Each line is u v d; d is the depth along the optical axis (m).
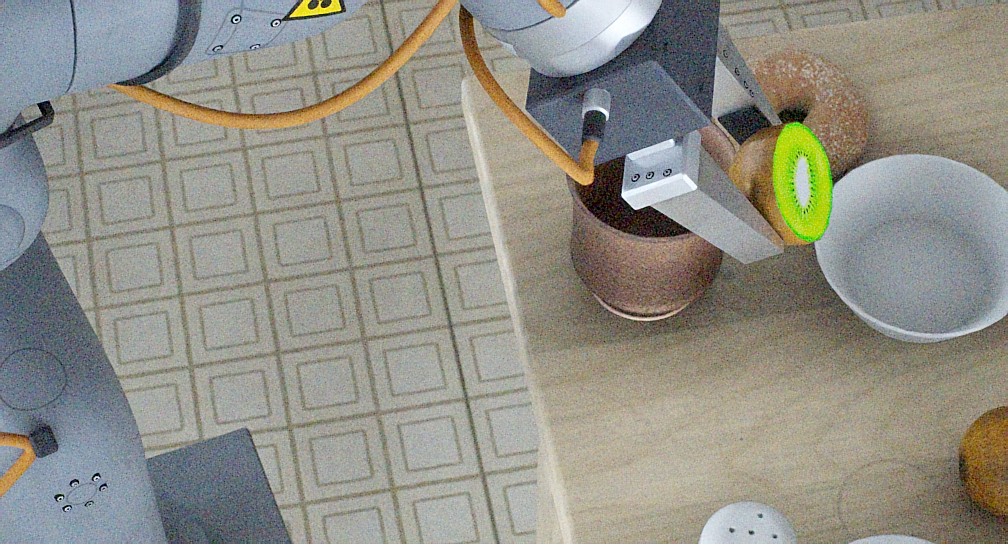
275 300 2.088
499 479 1.988
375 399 2.031
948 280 1.213
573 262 1.190
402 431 2.014
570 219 1.237
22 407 1.010
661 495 1.144
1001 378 1.184
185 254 2.115
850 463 1.155
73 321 1.050
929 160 1.221
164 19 0.824
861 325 1.202
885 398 1.177
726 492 1.145
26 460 1.003
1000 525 1.136
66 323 1.045
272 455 1.998
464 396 2.034
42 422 1.008
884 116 1.280
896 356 1.191
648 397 1.176
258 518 1.297
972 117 1.280
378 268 2.109
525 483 1.986
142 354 2.054
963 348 1.194
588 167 0.925
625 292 1.165
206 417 2.018
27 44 0.797
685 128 0.962
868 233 1.230
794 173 1.040
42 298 1.048
